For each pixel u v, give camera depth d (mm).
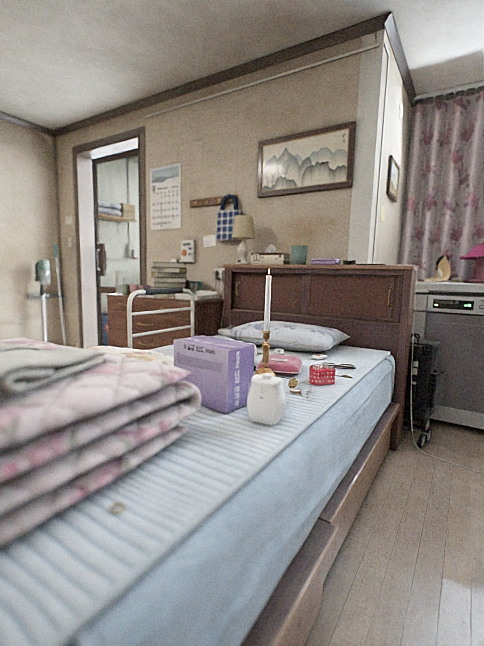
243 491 625
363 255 2104
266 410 860
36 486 486
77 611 385
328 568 1073
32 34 2115
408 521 1343
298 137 2220
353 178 2090
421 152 2754
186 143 2723
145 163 2974
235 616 545
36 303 3610
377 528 1301
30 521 482
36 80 2627
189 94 2660
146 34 2090
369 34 1963
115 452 594
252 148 2425
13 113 3193
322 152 2157
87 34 2103
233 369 939
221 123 2537
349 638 901
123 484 614
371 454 1311
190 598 463
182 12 1907
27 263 3500
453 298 2102
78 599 398
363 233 2092
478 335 2066
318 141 2163
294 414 947
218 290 2703
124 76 2544
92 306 3738
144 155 2961
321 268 1998
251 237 2305
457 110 2552
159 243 2983
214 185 2624
